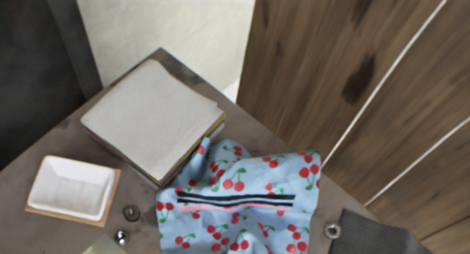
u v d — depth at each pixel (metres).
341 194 0.586
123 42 0.918
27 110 0.752
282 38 0.788
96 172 0.537
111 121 0.564
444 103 0.630
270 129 1.076
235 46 1.379
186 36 1.101
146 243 0.553
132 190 0.577
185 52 1.162
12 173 0.579
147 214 0.566
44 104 0.778
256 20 0.800
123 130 0.563
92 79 0.811
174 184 0.580
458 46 0.564
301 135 0.994
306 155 0.525
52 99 0.785
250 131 0.613
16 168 0.581
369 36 0.639
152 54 0.654
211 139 0.607
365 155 0.874
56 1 0.603
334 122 0.869
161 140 0.561
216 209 0.562
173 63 0.649
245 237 0.527
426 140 0.711
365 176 0.928
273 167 0.517
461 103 0.612
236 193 0.524
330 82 0.786
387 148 0.805
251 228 0.534
